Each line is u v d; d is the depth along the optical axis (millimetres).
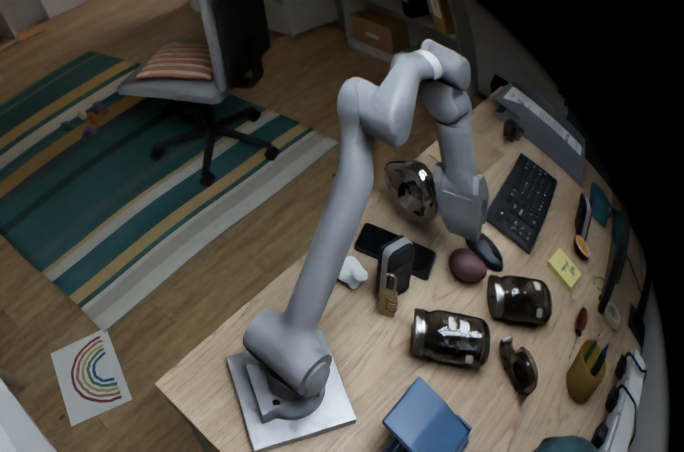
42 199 2287
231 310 1776
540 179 788
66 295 2008
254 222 1903
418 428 655
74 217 2172
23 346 1968
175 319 1824
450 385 731
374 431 745
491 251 759
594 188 663
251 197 1951
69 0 3361
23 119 2681
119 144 2313
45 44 3181
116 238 2049
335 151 1953
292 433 768
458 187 625
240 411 822
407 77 415
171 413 1689
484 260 772
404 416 664
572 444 257
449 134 560
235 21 1345
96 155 2322
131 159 2238
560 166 796
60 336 1936
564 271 703
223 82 1542
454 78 455
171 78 1697
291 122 2085
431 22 1611
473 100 1899
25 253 2165
